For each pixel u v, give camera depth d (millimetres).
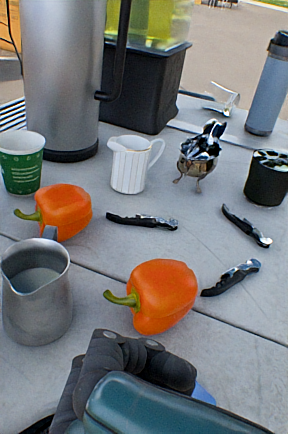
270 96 903
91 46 598
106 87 862
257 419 339
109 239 528
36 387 336
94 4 563
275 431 332
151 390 95
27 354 361
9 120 784
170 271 384
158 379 142
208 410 89
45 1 537
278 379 377
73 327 395
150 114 856
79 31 570
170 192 664
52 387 338
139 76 818
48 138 670
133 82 830
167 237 551
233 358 390
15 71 3685
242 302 460
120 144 634
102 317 411
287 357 402
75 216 483
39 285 378
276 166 620
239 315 442
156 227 568
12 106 866
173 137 885
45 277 388
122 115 884
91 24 577
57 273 395
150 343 147
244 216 630
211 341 405
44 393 332
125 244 524
